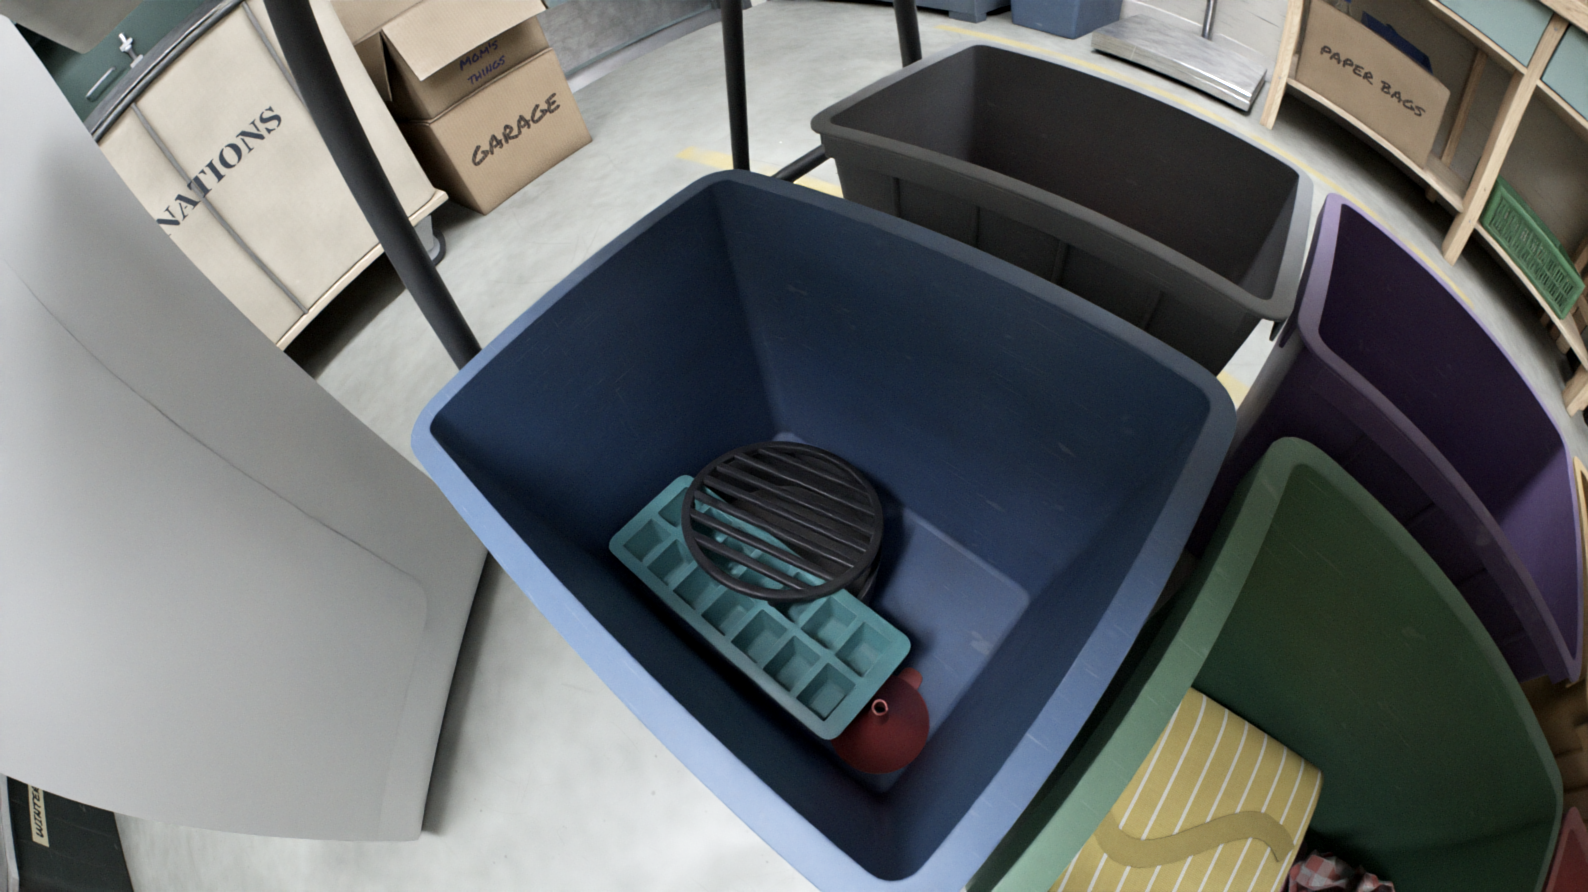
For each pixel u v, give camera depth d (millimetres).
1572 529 131
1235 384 591
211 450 282
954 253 313
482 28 734
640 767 538
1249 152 352
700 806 514
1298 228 288
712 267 445
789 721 527
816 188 874
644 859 500
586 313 384
